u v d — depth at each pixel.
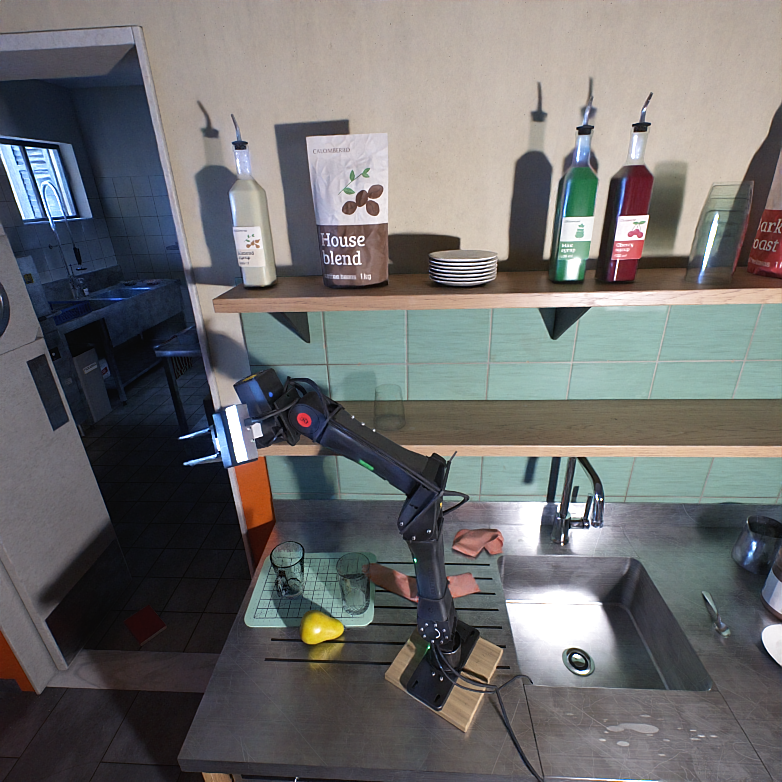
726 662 0.898
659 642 1.057
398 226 0.977
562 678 1.048
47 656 1.801
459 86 0.865
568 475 1.128
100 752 1.575
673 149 0.888
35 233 3.988
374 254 0.852
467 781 0.752
